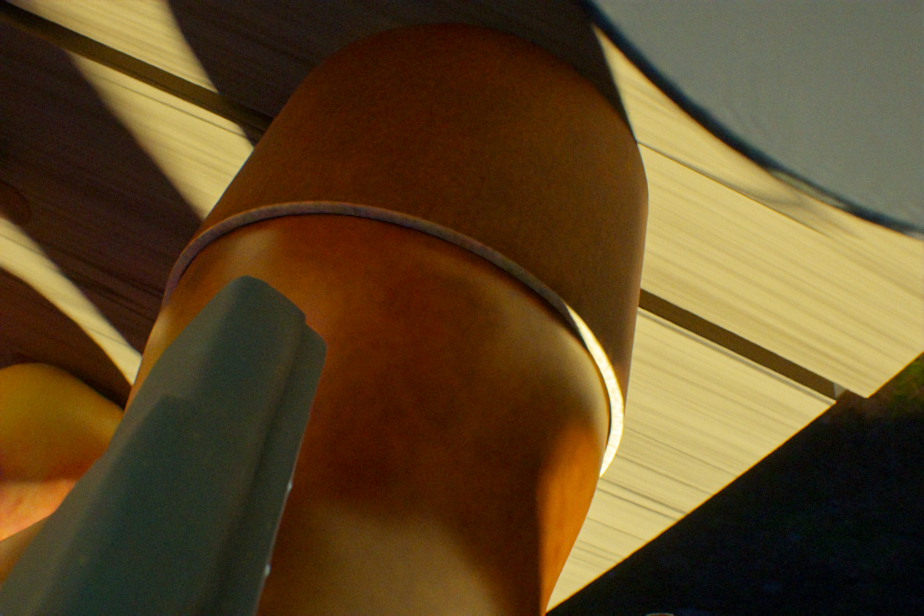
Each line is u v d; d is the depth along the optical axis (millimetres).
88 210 216
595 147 142
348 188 114
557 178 129
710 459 230
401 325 102
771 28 55
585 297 120
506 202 119
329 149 123
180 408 52
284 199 115
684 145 158
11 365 294
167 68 174
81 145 198
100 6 166
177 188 202
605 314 124
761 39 53
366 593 77
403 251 109
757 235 170
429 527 90
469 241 111
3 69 185
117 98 184
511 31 150
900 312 174
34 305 259
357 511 87
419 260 108
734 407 211
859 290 173
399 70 138
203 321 66
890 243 162
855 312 178
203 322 65
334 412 94
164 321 116
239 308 66
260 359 62
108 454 50
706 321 200
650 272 185
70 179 209
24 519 234
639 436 230
